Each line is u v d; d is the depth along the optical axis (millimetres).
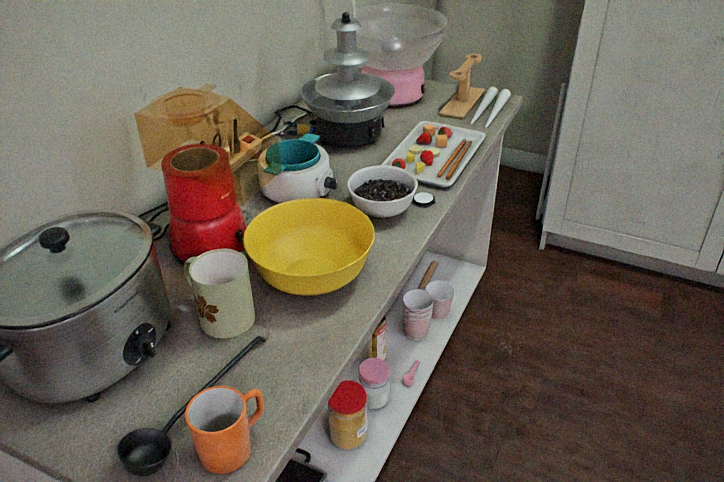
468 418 1913
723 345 2131
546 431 1873
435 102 1877
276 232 1292
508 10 2683
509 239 2609
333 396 1634
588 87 2106
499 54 2801
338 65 1586
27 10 1061
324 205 1300
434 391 1996
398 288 1249
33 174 1152
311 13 1873
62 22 1127
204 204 1218
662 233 2276
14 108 1085
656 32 1936
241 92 1659
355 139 1628
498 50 2794
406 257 1304
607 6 1957
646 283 2383
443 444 1843
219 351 1107
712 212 2157
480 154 1632
